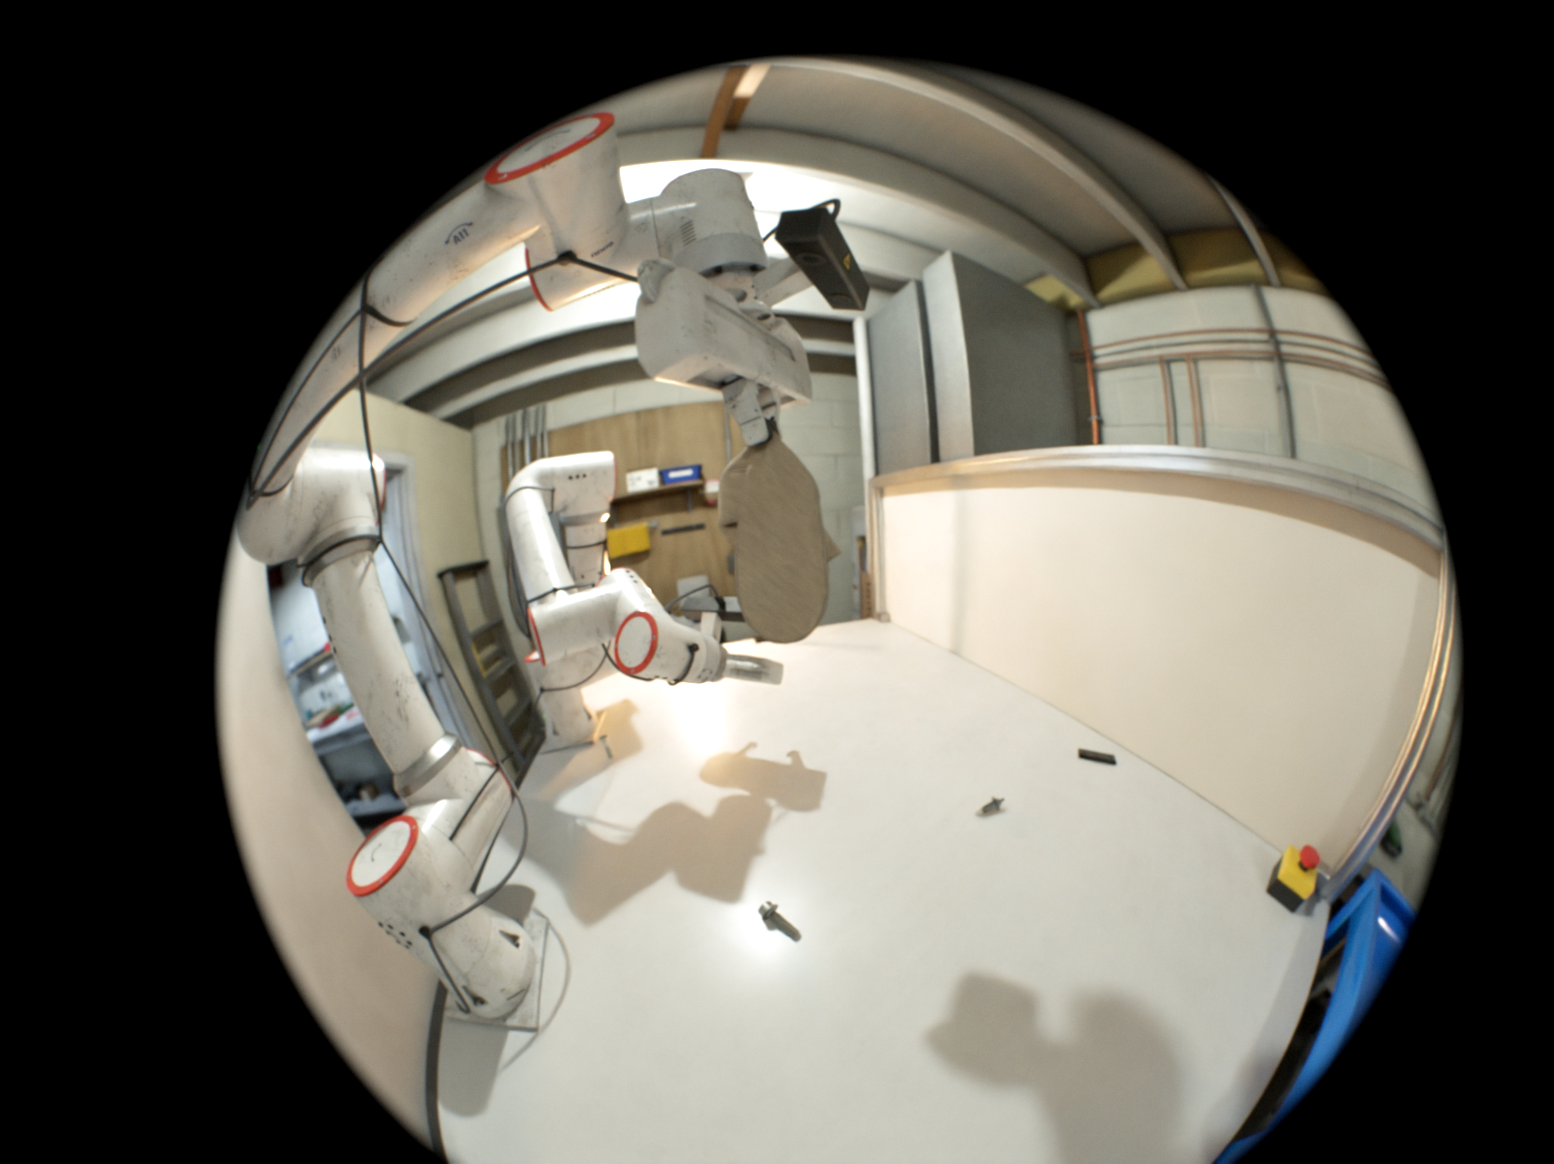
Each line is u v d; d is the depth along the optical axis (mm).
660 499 1827
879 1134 134
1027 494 684
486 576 1430
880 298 1094
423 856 156
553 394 1270
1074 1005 212
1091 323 765
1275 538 232
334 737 702
